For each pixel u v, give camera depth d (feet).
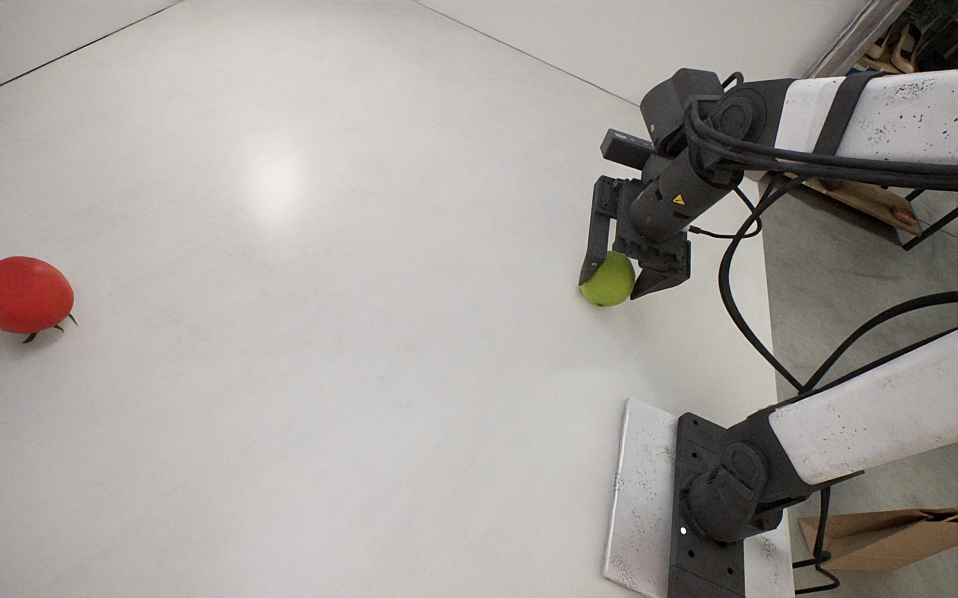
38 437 1.250
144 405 1.362
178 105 2.060
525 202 2.335
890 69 6.417
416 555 1.338
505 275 2.027
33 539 1.134
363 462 1.439
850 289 6.889
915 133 0.955
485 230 2.147
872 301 6.871
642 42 2.960
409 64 2.743
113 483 1.239
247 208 1.852
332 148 2.174
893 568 4.386
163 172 1.839
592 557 1.468
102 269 1.554
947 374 0.942
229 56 2.340
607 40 3.010
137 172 1.806
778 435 1.240
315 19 2.737
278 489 1.336
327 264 1.808
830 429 1.144
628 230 1.717
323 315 1.682
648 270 1.769
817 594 4.104
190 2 2.500
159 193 1.780
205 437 1.359
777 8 2.645
